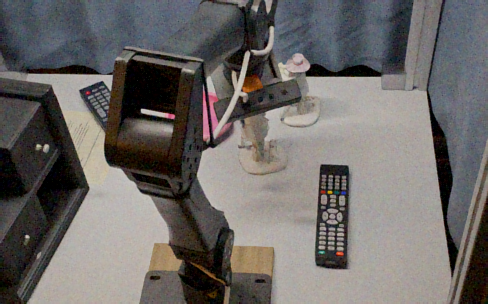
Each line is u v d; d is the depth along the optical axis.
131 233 1.157
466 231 0.763
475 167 0.975
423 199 1.162
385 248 1.103
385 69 1.330
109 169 1.257
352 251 1.103
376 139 1.260
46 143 1.107
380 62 1.363
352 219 1.144
